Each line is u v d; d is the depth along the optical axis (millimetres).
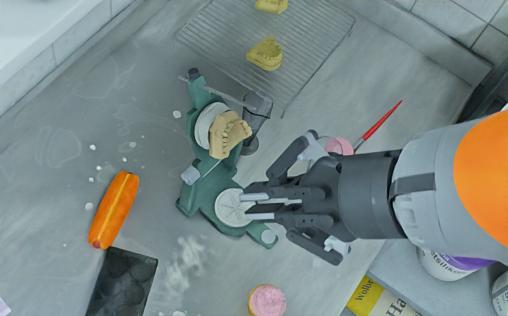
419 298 1475
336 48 1299
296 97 1220
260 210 598
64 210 1029
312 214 548
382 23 1340
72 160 1074
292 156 541
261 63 1170
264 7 1239
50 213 1022
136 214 1048
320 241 572
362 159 506
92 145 1094
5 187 1029
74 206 1035
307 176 543
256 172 1126
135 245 1022
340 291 1045
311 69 1204
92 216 1032
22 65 560
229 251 1045
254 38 1273
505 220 398
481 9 1188
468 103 1381
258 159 1139
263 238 1041
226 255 1041
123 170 1082
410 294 1476
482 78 1286
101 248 1009
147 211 1054
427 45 1310
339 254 561
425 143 458
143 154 1104
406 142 1215
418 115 1252
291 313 1012
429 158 444
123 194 1026
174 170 1099
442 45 1286
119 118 1130
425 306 1468
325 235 581
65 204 1034
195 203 1056
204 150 937
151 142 1118
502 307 1446
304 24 1316
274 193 571
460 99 1293
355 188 493
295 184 560
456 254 457
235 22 1285
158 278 1002
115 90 1157
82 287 973
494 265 1553
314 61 1272
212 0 1241
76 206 1036
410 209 452
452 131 450
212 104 900
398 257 1518
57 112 1114
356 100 1243
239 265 1036
